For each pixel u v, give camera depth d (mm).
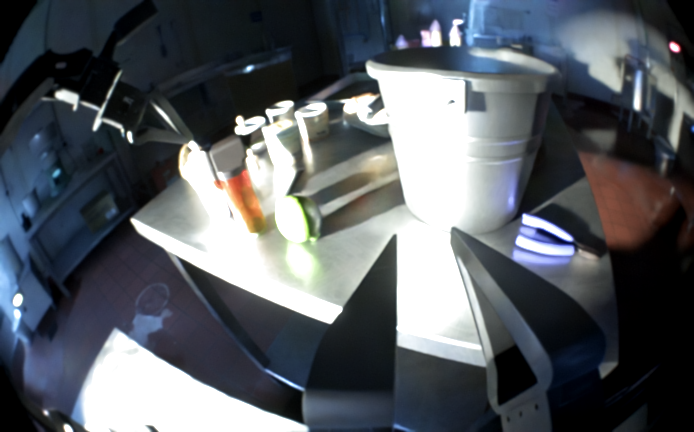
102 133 1986
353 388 56
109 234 2108
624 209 1429
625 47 2204
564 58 2617
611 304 213
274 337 1206
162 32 2223
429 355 856
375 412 52
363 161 518
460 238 108
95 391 312
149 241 1916
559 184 389
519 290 75
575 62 2952
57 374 867
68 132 1611
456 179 288
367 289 88
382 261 102
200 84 2438
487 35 3309
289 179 505
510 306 71
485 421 436
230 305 1373
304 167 532
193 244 399
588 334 51
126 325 1281
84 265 1784
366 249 346
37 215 1220
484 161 262
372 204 414
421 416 695
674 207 1266
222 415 320
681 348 488
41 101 1117
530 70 298
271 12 3544
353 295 86
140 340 1201
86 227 1904
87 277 1653
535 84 198
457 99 214
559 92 2962
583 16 2387
